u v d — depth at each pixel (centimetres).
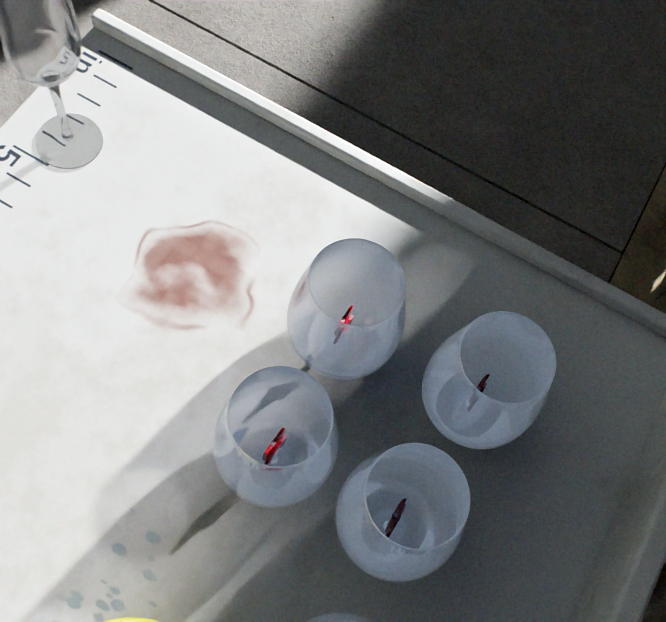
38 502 66.4
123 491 67.4
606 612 60.5
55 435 68.5
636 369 76.4
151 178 78.4
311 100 195.7
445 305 76.7
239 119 81.9
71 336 71.8
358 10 207.4
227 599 65.2
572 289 78.8
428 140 195.1
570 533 70.1
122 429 69.3
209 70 81.7
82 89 81.2
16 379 69.9
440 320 76.1
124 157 78.9
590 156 198.4
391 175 79.5
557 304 78.0
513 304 77.5
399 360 74.2
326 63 200.2
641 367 76.5
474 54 206.1
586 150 198.9
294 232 77.9
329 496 69.0
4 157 77.5
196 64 81.8
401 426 72.0
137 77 82.5
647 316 76.9
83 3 199.1
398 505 64.5
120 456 68.4
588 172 196.6
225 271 75.6
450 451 71.6
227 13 202.6
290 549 67.1
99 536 65.9
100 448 68.5
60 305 72.7
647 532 61.6
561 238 189.0
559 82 205.7
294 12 205.0
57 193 76.7
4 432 68.1
